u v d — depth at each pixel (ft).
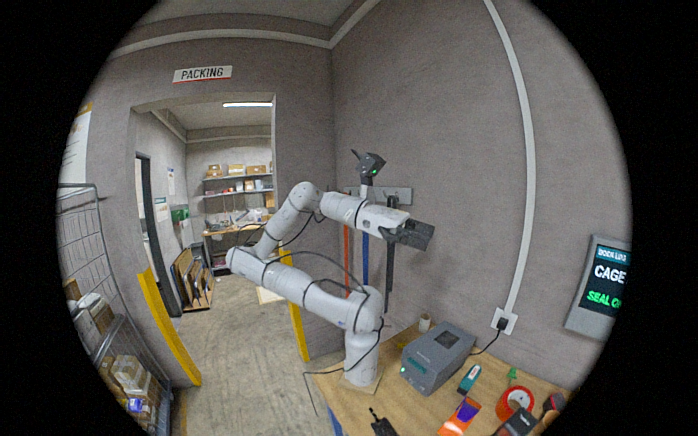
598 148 0.550
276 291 1.580
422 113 2.170
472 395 1.143
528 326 1.231
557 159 0.944
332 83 3.991
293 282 1.529
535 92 0.933
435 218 2.301
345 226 3.903
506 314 1.464
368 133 3.203
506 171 1.427
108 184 1.898
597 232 0.662
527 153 1.166
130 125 2.025
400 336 2.245
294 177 3.972
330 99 4.049
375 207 1.477
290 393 3.647
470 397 1.129
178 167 8.335
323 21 3.353
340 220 1.574
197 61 2.388
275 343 5.506
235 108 8.282
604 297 0.489
